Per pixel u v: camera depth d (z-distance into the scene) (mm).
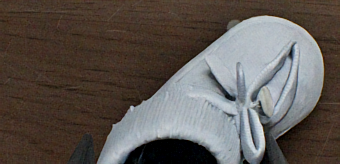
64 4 258
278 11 247
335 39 246
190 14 252
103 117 265
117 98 263
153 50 257
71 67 263
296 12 246
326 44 247
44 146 272
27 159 274
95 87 263
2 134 274
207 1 250
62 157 272
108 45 259
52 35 261
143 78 260
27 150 274
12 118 271
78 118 267
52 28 260
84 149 181
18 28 262
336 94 250
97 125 267
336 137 254
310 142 256
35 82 266
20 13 261
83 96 265
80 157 176
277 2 246
